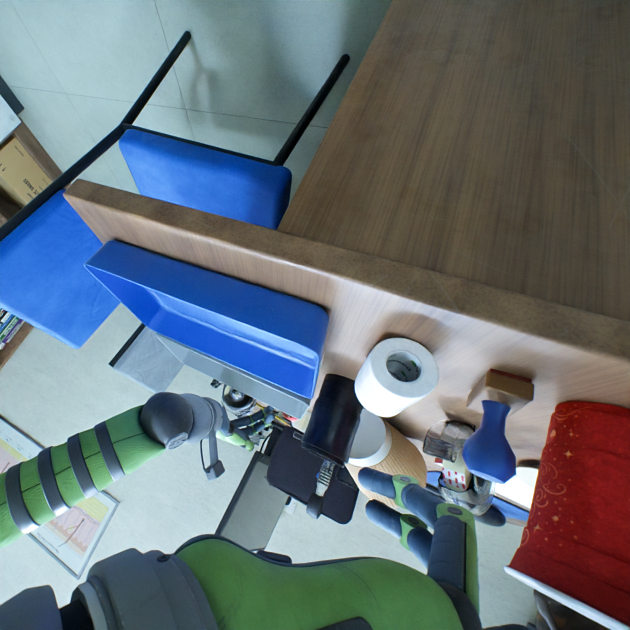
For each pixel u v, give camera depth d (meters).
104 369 1.862
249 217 0.702
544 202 0.227
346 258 0.211
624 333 0.161
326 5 0.694
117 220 0.290
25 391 1.886
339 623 0.097
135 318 1.994
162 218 0.260
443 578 0.122
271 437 1.189
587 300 0.190
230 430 0.553
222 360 0.415
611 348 0.159
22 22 1.115
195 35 0.878
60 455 0.394
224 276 0.277
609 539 0.157
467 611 0.111
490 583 1.163
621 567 0.149
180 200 0.771
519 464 0.350
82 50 1.097
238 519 0.963
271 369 0.394
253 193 0.630
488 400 0.222
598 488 0.169
